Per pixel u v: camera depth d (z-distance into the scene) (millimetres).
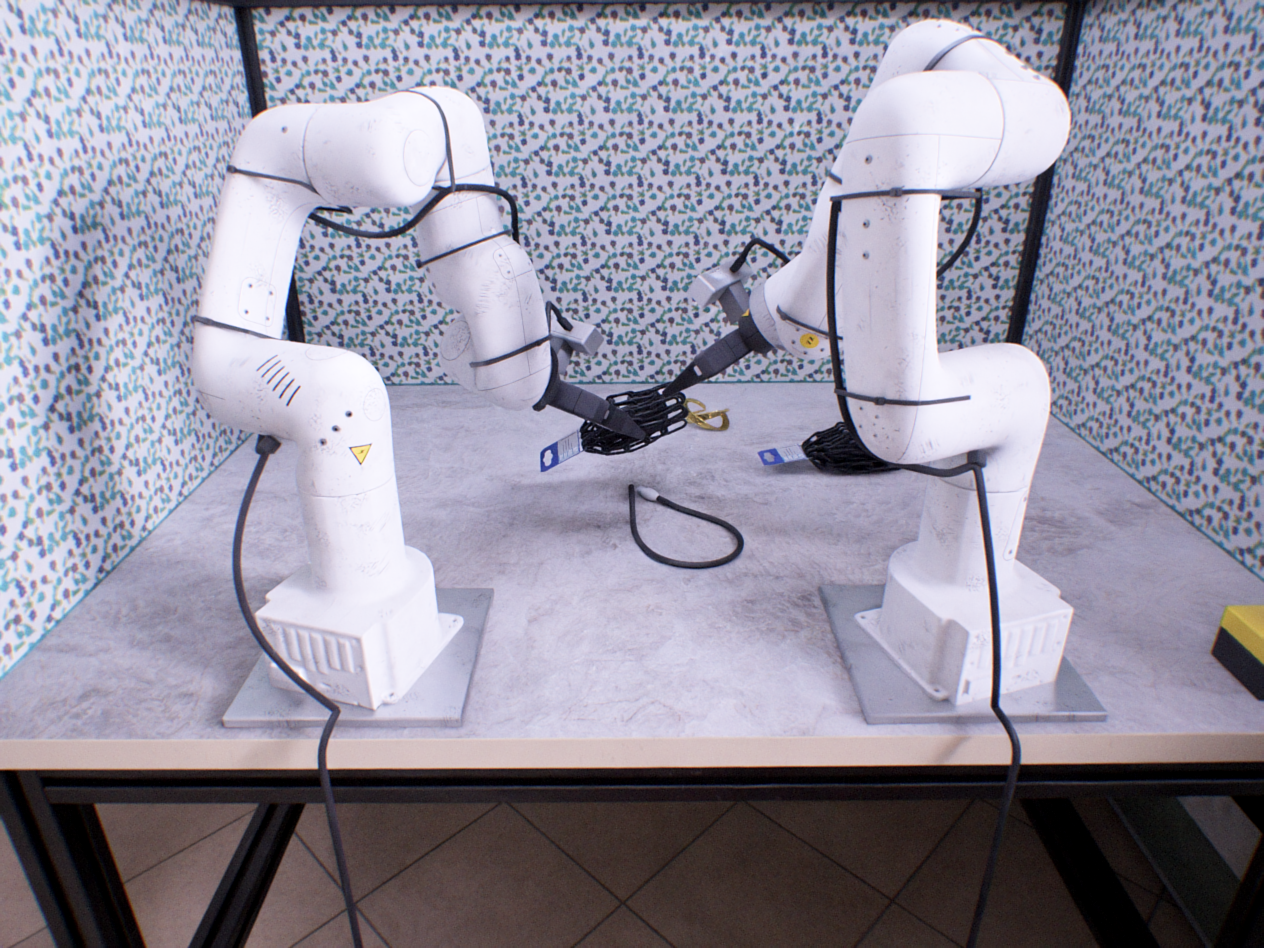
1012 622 690
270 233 717
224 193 699
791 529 1011
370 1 1228
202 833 1507
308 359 663
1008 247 1395
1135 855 1450
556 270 1410
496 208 795
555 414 1361
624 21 1257
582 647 805
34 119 810
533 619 847
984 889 723
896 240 576
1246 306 919
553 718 716
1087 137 1232
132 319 974
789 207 1368
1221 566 928
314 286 1420
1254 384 908
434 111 700
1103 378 1197
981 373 636
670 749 700
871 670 754
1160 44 1061
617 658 789
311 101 1301
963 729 700
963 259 1403
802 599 876
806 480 1133
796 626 833
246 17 1236
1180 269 1028
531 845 1481
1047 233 1352
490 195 780
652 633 824
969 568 713
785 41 1268
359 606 717
